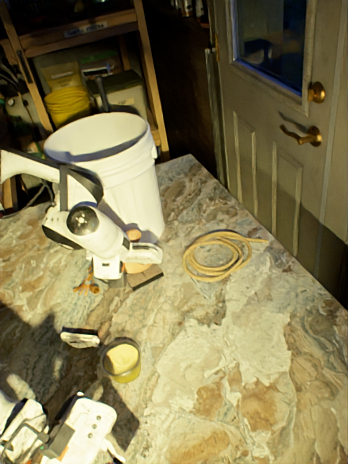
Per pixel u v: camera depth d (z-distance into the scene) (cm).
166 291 114.9
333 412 83.1
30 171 91.8
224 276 114.3
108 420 68.2
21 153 89.4
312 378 89.2
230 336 100.5
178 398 90.3
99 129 129.7
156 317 108.4
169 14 212.5
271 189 168.8
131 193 114.9
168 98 255.9
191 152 249.3
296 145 138.6
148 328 106.0
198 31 182.3
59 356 103.5
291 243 168.5
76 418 67.6
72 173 94.1
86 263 128.9
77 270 127.0
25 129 213.4
